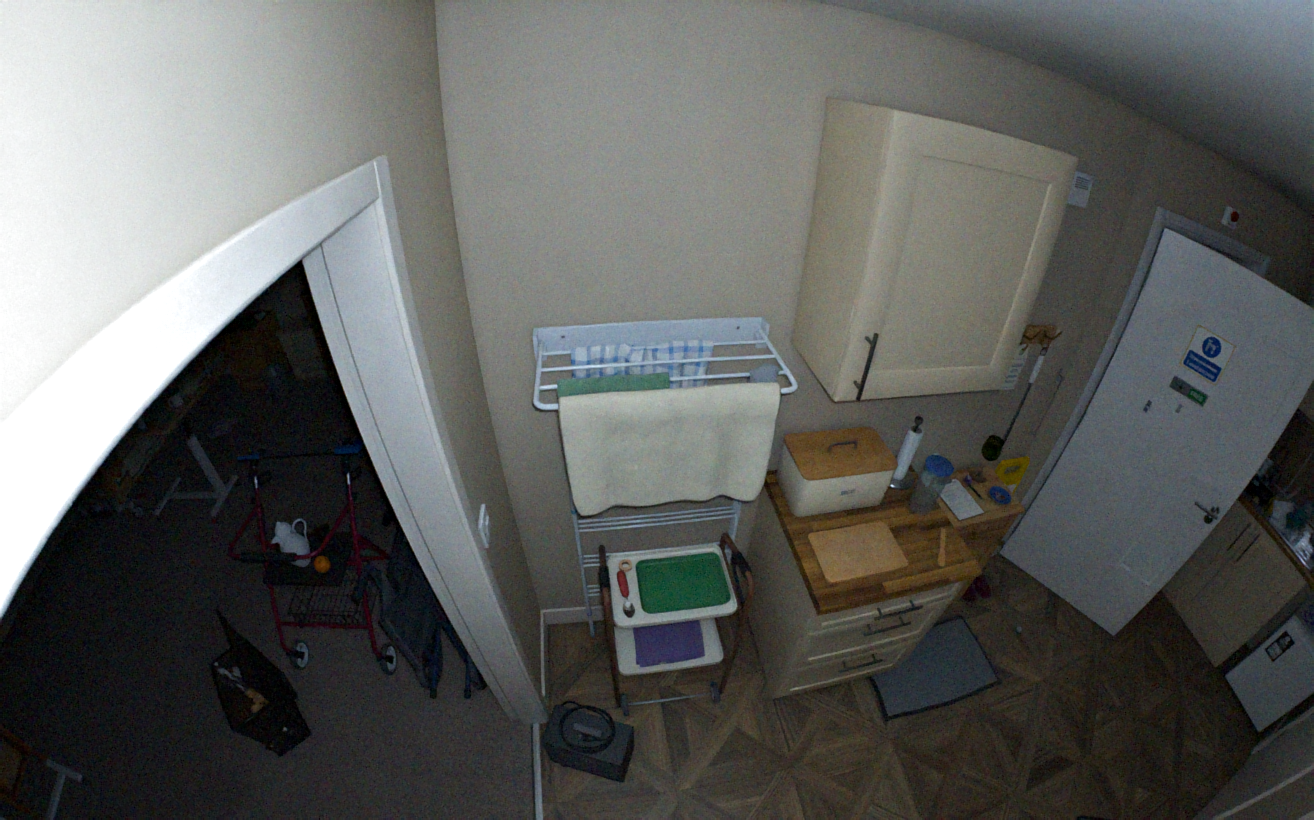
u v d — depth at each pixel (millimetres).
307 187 458
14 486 119
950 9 720
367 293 727
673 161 1148
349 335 763
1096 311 1618
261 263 366
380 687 1896
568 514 1827
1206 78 440
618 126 1078
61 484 152
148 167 219
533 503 1769
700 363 1373
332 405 3603
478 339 1358
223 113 291
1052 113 1123
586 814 1553
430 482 982
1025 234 1036
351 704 1804
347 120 536
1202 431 1435
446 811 1500
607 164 1131
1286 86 261
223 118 293
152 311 232
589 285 1316
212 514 2483
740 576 2244
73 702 1325
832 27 974
